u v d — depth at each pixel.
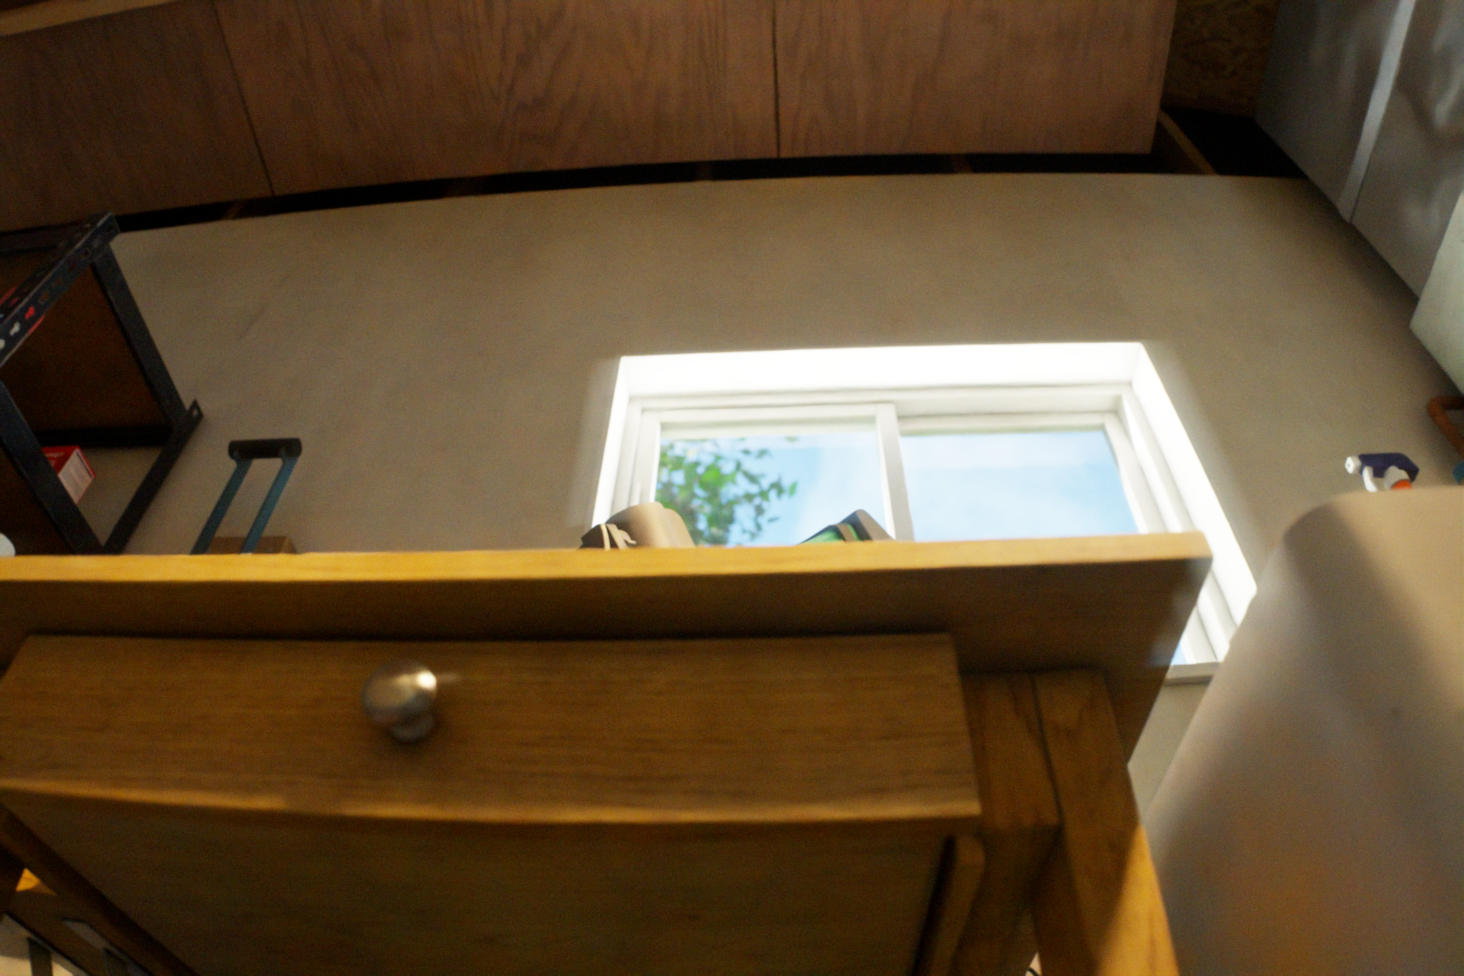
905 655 0.449
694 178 2.476
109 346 1.451
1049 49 1.994
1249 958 0.446
